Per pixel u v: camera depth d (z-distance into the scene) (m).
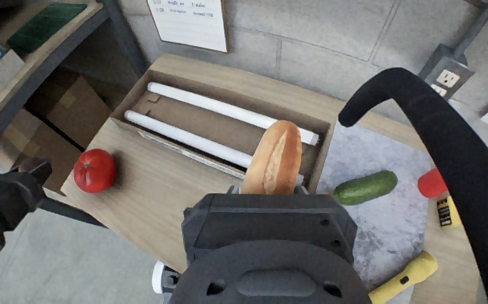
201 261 0.079
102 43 0.768
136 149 0.492
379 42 0.365
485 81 0.293
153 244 0.394
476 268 0.309
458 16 0.242
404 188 0.407
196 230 0.144
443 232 0.357
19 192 0.214
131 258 1.194
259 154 0.216
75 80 0.639
